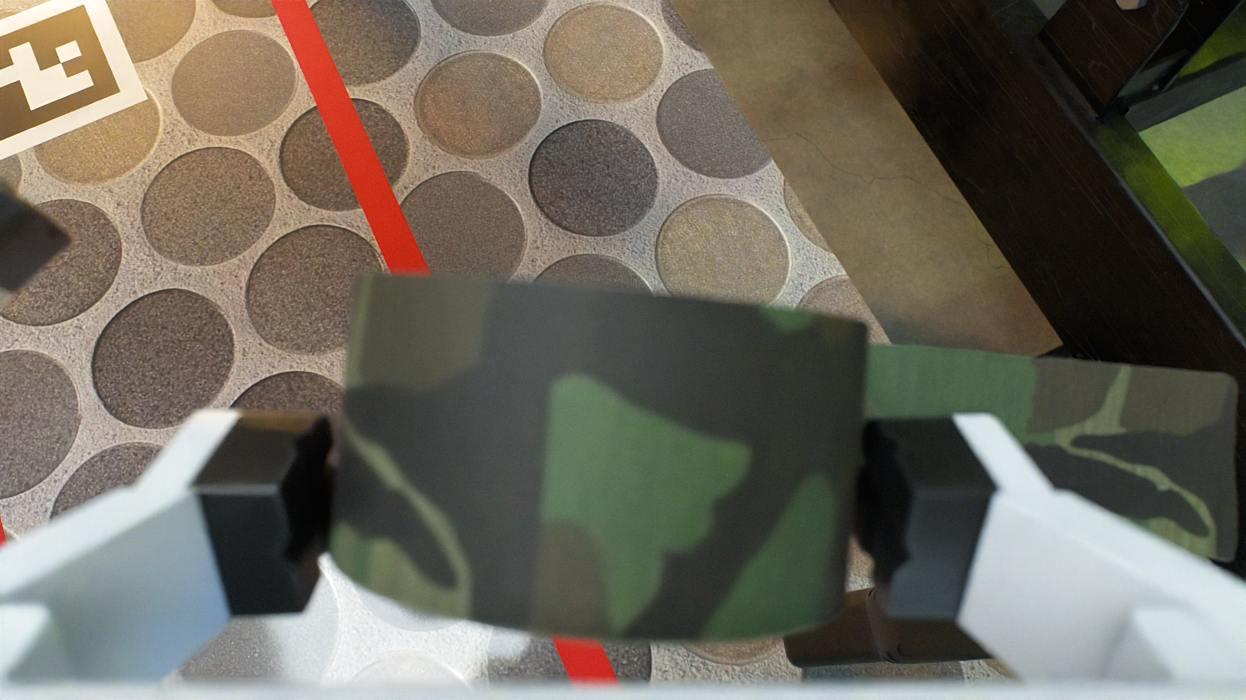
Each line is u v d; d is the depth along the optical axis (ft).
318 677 1.201
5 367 1.352
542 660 1.217
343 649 1.215
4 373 1.349
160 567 0.266
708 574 0.249
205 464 0.284
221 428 0.304
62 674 0.221
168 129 1.518
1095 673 0.258
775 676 1.217
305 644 1.216
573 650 1.222
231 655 1.208
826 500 0.278
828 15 4.992
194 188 1.477
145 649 0.268
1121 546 0.250
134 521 0.254
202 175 1.486
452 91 1.562
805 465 0.267
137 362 1.361
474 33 1.610
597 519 0.242
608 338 0.243
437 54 1.591
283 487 0.278
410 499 0.259
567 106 1.556
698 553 0.248
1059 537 0.258
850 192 4.565
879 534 0.312
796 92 4.790
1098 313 2.701
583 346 0.243
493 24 1.619
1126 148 2.446
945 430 0.311
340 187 1.484
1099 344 2.754
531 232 1.462
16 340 1.369
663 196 1.494
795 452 0.264
